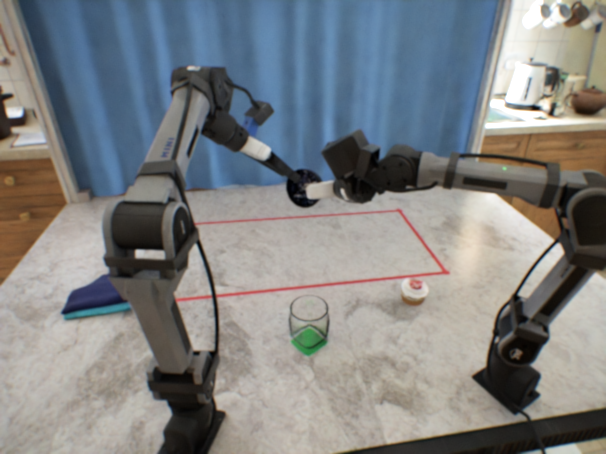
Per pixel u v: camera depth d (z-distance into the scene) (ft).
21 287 3.332
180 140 1.678
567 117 6.307
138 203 1.546
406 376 2.600
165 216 1.490
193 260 3.699
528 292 3.356
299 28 4.308
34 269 3.550
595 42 7.349
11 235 5.307
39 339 2.837
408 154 2.041
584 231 1.797
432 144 5.265
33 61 3.908
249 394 2.469
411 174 2.006
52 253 3.770
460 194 5.004
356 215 4.494
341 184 2.264
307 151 5.089
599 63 7.733
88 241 3.959
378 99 4.872
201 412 2.091
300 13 4.239
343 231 4.186
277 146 4.958
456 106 5.102
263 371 2.621
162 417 2.328
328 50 4.453
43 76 4.138
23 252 5.471
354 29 4.389
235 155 4.965
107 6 3.904
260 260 3.712
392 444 2.218
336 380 2.566
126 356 2.715
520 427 2.311
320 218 4.423
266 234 4.115
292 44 4.380
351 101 4.785
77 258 3.704
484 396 2.476
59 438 2.210
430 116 5.092
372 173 2.078
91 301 3.068
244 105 4.639
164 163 1.618
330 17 4.292
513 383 2.379
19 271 3.522
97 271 3.536
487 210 4.638
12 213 5.167
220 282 3.423
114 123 4.524
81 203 4.667
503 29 4.532
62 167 4.471
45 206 5.222
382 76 4.739
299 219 4.398
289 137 4.940
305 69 4.561
